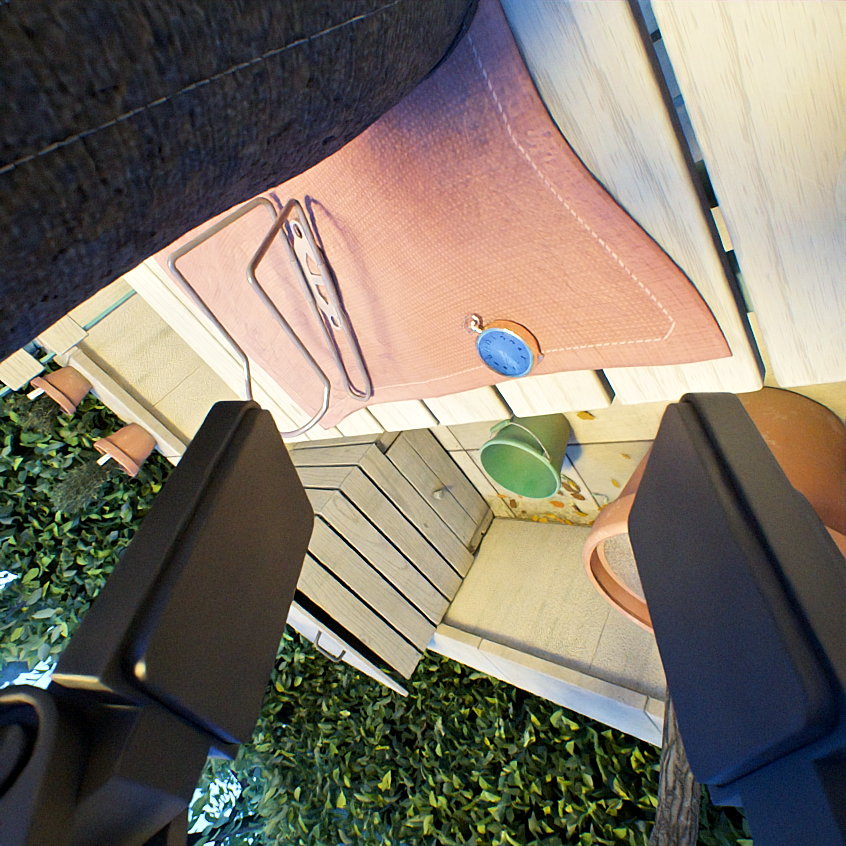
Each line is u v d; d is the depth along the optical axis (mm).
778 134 133
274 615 70
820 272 152
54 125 59
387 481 1610
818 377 176
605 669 1272
